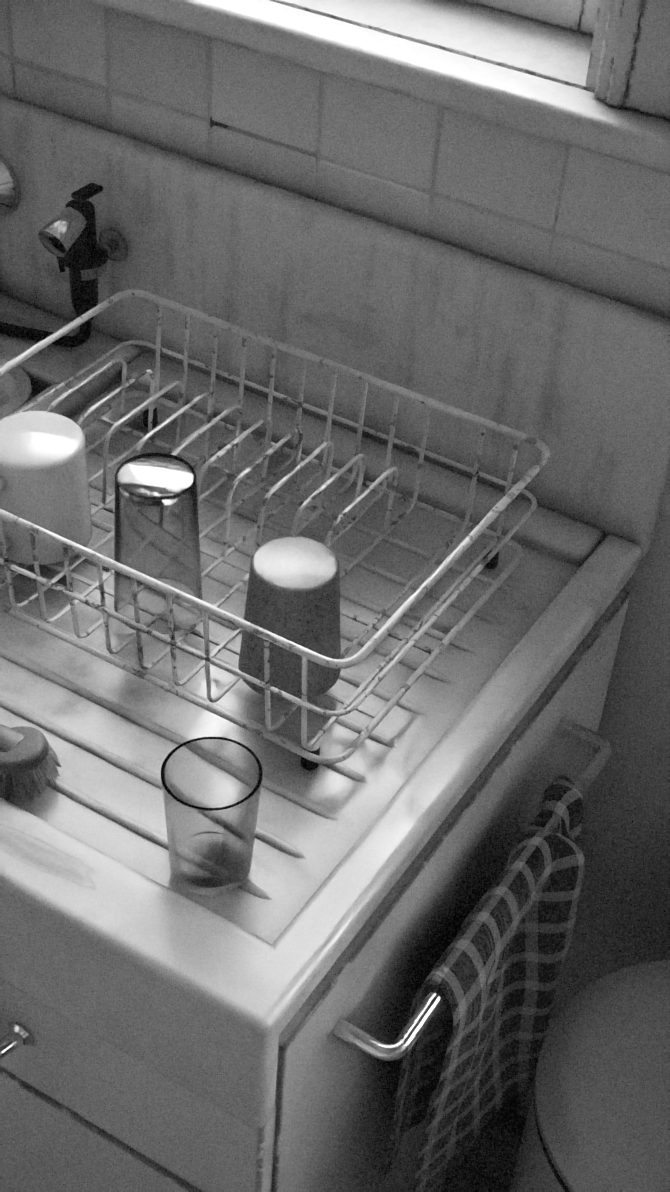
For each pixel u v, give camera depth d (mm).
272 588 1068
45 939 1009
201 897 1017
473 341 1296
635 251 1209
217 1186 1103
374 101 1258
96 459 1381
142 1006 989
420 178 1275
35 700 1146
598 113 1128
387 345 1346
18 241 1515
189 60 1331
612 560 1295
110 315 1504
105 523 1309
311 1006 1012
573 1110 1277
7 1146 1268
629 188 1183
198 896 1017
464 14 1264
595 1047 1320
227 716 1108
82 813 1065
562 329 1244
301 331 1388
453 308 1288
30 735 1065
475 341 1295
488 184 1245
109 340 1507
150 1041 1010
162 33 1331
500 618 1252
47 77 1425
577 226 1224
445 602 1142
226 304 1418
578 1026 1341
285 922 1006
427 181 1273
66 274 1505
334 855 1052
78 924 979
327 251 1325
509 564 1264
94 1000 1019
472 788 1170
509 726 1152
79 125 1410
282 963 963
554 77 1174
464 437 1357
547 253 1253
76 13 1367
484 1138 1896
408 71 1179
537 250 1254
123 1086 1095
